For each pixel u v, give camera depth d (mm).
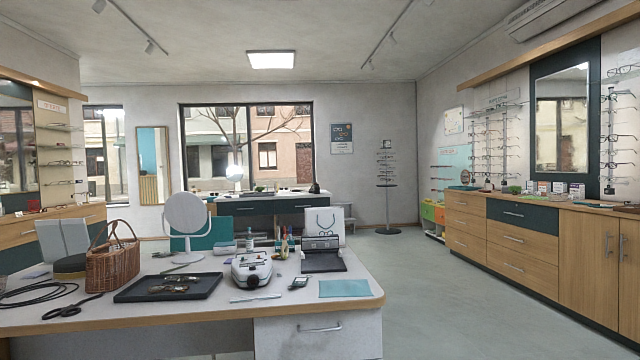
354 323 953
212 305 932
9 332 845
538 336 1966
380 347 964
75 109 3706
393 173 5453
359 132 5365
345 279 1102
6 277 1093
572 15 2398
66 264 1209
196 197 1385
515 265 2623
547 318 2181
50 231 1393
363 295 962
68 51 3589
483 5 2882
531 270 2451
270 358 933
